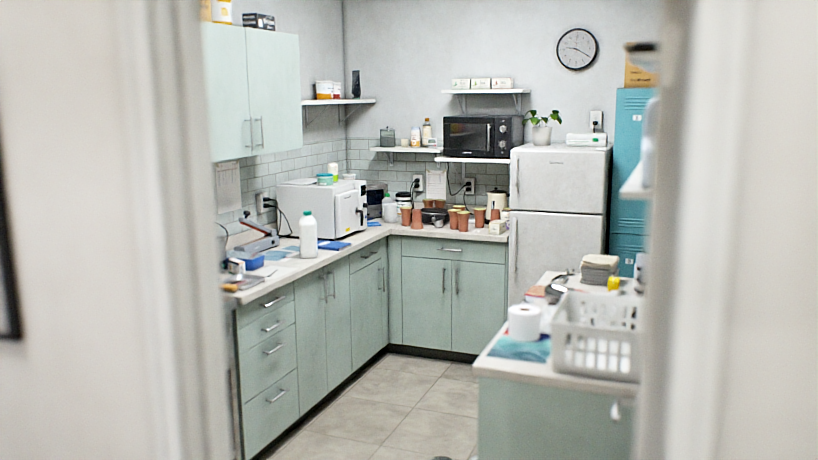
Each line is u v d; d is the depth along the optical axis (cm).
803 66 78.8
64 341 132.9
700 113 82.5
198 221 123.0
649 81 394.7
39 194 128.1
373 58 495.7
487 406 221.8
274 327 323.8
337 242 398.8
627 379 206.9
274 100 365.4
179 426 124.2
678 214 86.9
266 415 330.2
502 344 239.0
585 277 316.6
